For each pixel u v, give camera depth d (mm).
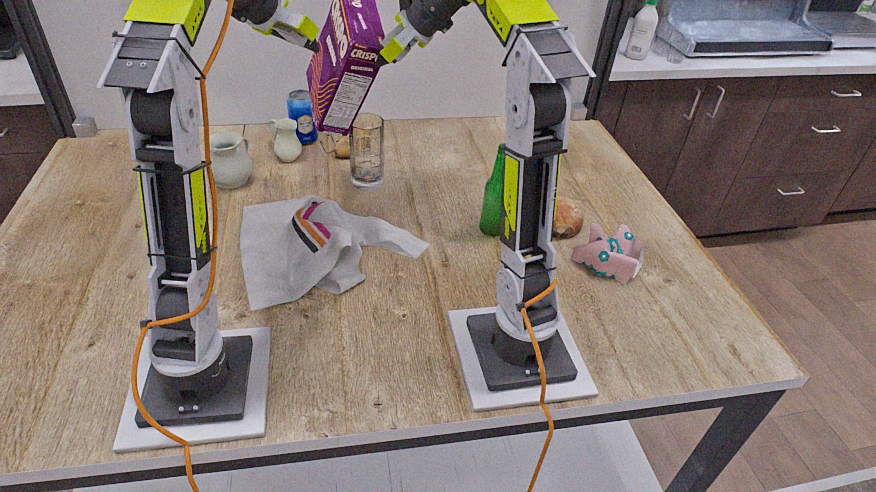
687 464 1147
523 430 861
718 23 1965
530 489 892
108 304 926
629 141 1935
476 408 802
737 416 988
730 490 1583
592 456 1389
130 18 598
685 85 1831
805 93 1961
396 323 931
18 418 756
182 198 698
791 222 2416
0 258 995
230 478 1293
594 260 1037
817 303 2210
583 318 963
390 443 819
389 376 847
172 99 610
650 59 1804
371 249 1073
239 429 753
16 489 739
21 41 1169
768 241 2509
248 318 921
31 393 787
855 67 1895
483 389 826
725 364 901
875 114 2101
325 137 1393
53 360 833
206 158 683
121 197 1156
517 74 651
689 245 1138
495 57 1421
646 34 1729
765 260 2403
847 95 1960
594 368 881
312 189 1216
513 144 705
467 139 1425
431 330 923
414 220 1151
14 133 1473
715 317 983
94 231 1068
